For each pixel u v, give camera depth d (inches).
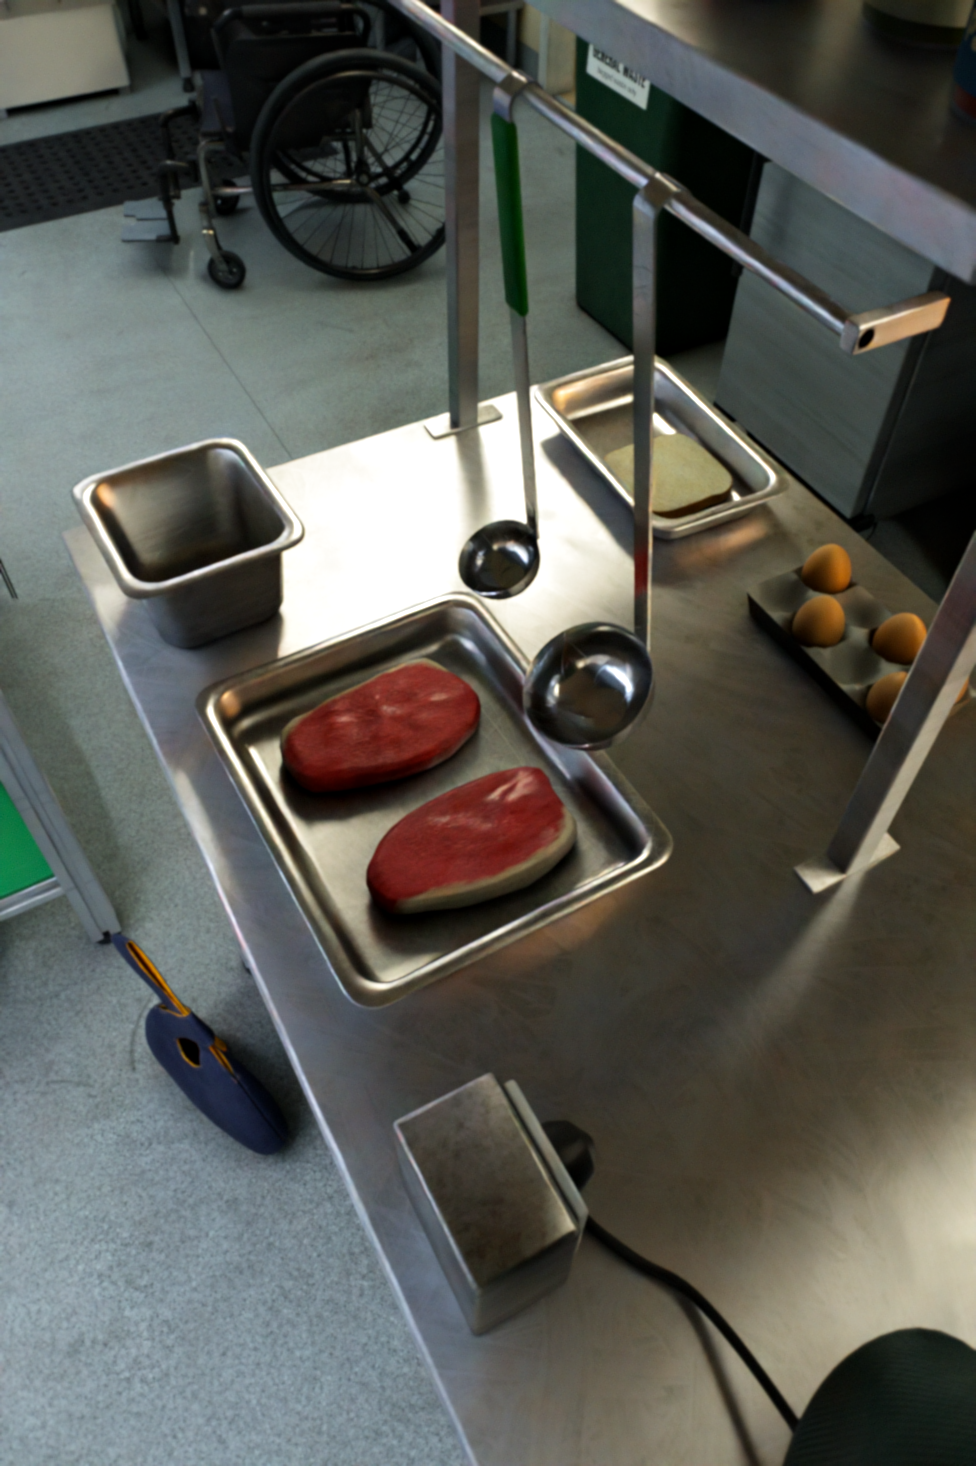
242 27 116.98
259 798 32.45
